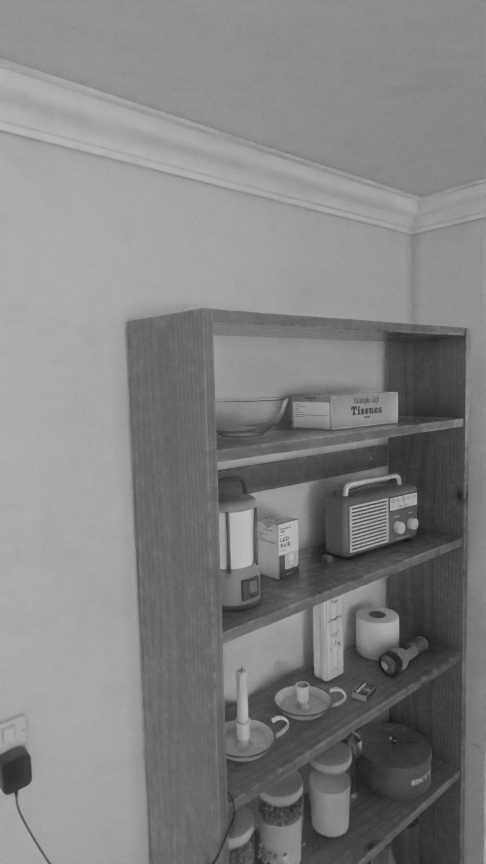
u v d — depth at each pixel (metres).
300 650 1.432
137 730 1.131
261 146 1.172
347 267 1.469
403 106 1.021
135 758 1.131
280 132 1.116
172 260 1.124
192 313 0.900
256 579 1.039
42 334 0.964
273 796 1.188
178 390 0.945
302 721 1.205
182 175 1.121
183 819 1.044
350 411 1.216
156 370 0.989
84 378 1.017
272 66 0.878
